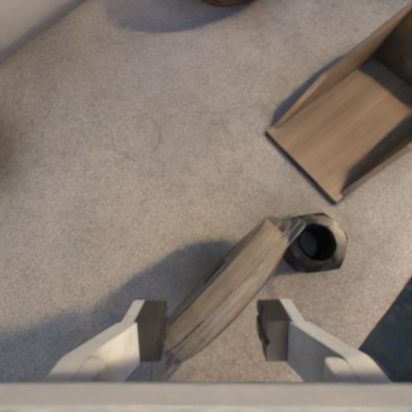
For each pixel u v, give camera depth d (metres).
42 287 0.214
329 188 0.218
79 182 0.239
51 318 0.207
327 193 0.217
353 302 0.198
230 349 0.194
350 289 0.201
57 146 0.250
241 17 0.283
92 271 0.216
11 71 0.279
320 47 0.266
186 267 0.212
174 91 0.261
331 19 0.276
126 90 0.264
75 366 0.061
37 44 0.288
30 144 0.253
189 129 0.248
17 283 0.216
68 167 0.243
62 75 0.274
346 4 0.280
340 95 0.242
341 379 0.055
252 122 0.246
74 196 0.235
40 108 0.264
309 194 0.224
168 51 0.275
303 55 0.264
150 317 0.083
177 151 0.242
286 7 0.283
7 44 0.295
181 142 0.244
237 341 0.195
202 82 0.262
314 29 0.273
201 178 0.233
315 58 0.263
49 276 0.216
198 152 0.240
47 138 0.254
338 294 0.200
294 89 0.254
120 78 0.269
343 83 0.246
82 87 0.268
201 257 0.214
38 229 0.228
